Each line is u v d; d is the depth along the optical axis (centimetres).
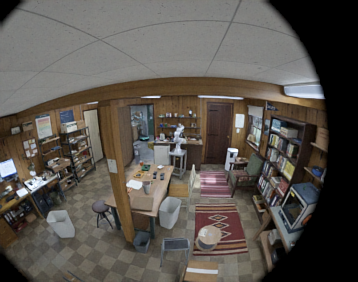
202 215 217.8
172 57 44.6
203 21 18.2
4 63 18.3
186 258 122.4
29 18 9.6
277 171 154.0
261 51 24.0
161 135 417.6
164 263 132.2
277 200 124.8
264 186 176.3
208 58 42.0
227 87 77.1
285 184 114.3
